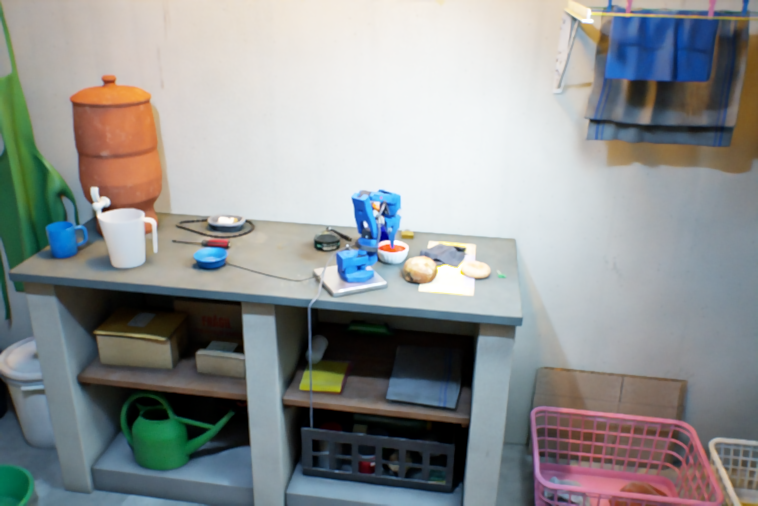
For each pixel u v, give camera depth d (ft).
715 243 7.305
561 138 7.122
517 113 7.091
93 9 7.334
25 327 9.123
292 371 7.284
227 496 7.492
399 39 6.982
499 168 7.342
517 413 8.493
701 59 5.777
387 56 7.065
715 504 6.590
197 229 7.656
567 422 8.272
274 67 7.284
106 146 6.884
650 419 7.811
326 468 7.658
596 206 7.343
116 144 6.899
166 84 7.535
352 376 7.300
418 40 6.959
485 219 7.585
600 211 7.358
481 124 7.190
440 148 7.354
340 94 7.290
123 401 8.273
